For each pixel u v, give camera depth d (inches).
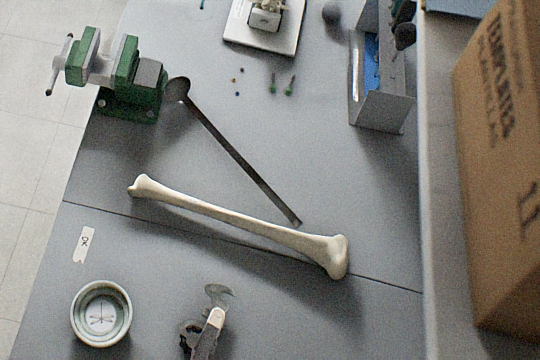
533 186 21.54
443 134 28.37
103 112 58.42
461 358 23.51
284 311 50.07
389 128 58.59
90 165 55.96
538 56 23.34
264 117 59.33
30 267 88.02
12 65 105.89
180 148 57.20
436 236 25.84
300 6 66.20
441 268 25.17
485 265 23.86
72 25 110.97
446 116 28.88
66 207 53.80
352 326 49.78
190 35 64.25
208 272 51.37
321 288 51.15
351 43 64.31
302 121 59.28
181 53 62.97
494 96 25.48
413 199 55.61
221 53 63.17
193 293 50.45
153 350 48.18
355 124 59.07
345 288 51.25
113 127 58.10
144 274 51.07
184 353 47.87
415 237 53.80
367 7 63.14
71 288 50.30
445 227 26.06
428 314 24.67
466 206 26.04
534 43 23.65
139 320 49.24
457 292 24.72
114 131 57.88
